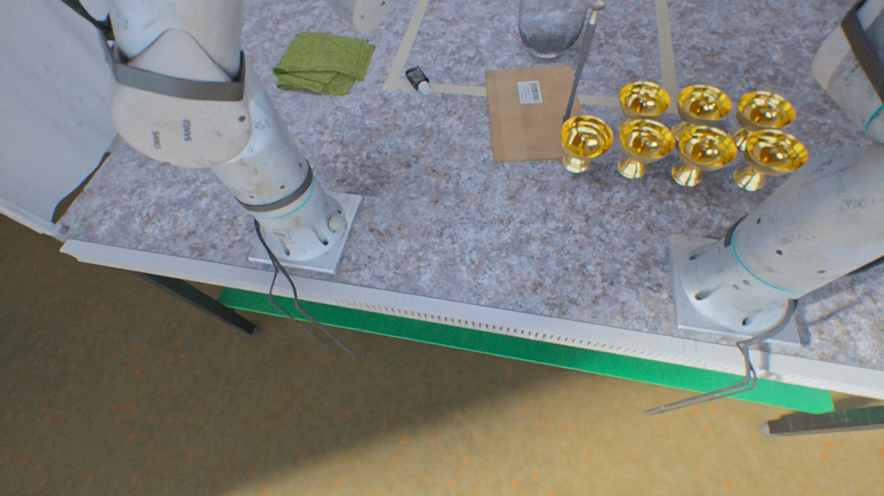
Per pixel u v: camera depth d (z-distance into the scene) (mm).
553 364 1144
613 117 863
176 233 796
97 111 902
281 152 551
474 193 791
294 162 584
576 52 978
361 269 726
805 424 1074
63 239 828
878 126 353
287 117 939
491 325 671
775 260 487
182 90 347
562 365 1141
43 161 811
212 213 814
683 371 1109
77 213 841
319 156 870
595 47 982
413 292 696
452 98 930
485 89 936
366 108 934
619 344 630
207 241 781
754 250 509
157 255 777
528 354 1163
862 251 415
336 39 1016
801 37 945
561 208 759
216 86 360
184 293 1132
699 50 949
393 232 760
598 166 801
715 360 608
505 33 1035
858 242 407
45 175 822
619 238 719
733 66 914
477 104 914
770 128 717
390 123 904
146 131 371
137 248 785
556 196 773
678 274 661
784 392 1065
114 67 328
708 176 770
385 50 1037
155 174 880
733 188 753
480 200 782
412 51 1026
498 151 834
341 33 1087
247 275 741
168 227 805
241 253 762
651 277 678
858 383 578
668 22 1008
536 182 793
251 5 1190
